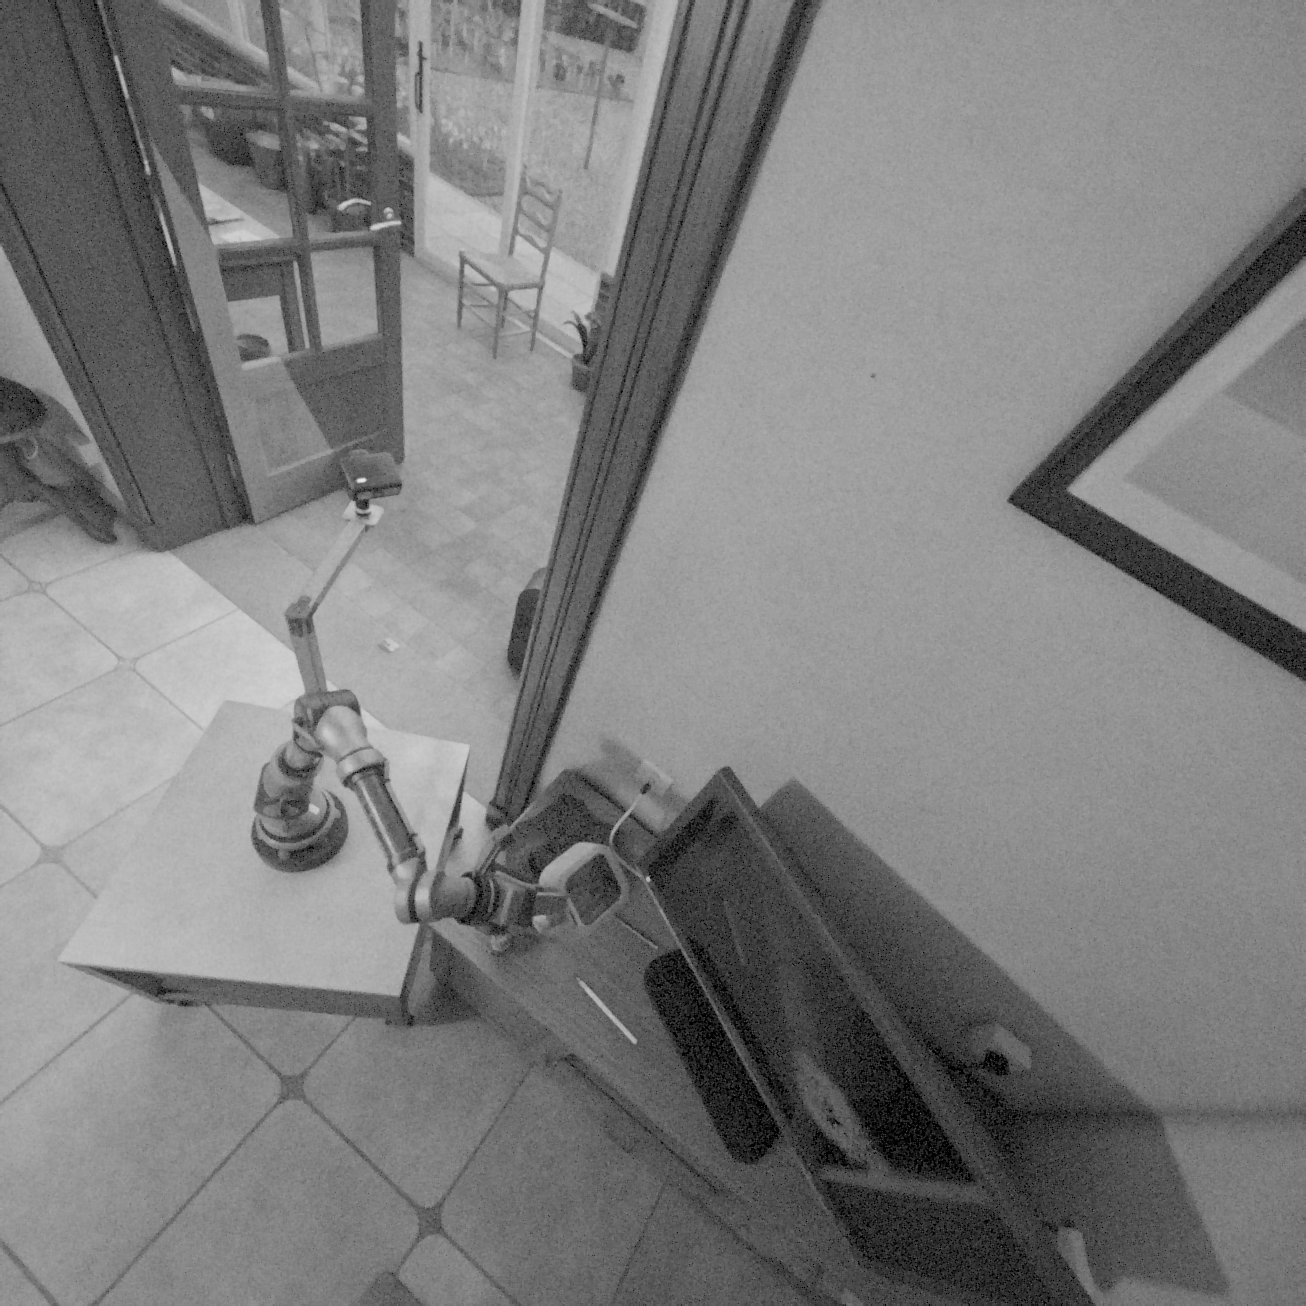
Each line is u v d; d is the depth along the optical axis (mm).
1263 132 401
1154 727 663
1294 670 547
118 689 1815
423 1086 1459
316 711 792
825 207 552
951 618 716
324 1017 1482
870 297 574
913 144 496
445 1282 1271
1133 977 886
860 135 511
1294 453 476
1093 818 769
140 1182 1226
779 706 956
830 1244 1020
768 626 874
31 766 1620
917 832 953
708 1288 1392
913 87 477
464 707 2145
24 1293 1101
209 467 2089
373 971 1088
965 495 630
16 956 1378
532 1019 1191
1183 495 528
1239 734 621
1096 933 876
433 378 3402
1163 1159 985
